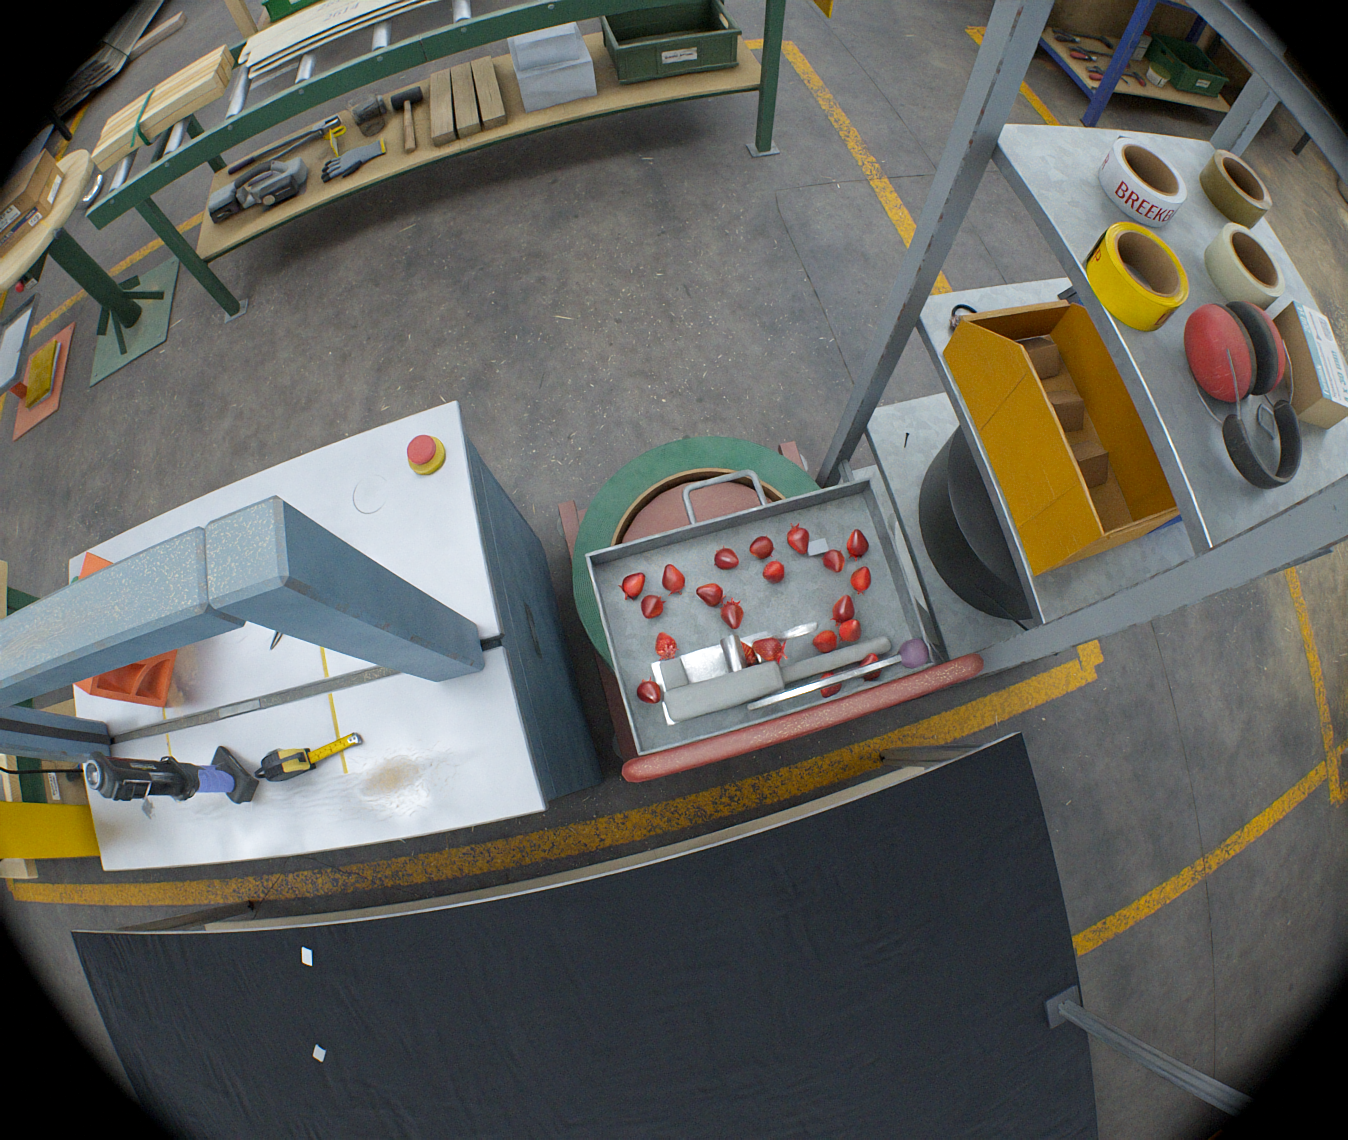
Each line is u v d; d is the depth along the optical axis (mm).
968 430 969
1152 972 1464
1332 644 1699
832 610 961
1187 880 1535
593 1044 843
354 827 878
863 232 2073
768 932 890
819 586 984
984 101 572
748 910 899
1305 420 551
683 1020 854
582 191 2126
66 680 462
